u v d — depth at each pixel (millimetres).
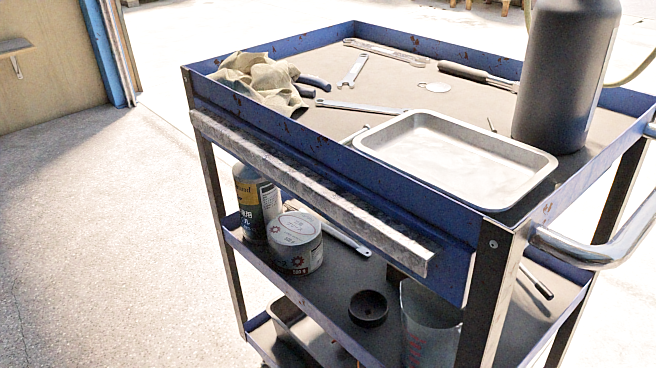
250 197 846
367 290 759
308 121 638
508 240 379
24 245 1616
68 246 1606
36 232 1677
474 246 416
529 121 535
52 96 2466
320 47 920
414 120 597
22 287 1441
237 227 964
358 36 970
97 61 2537
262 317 1152
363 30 952
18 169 2071
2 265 1530
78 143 2266
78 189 1914
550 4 469
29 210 1796
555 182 495
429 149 558
